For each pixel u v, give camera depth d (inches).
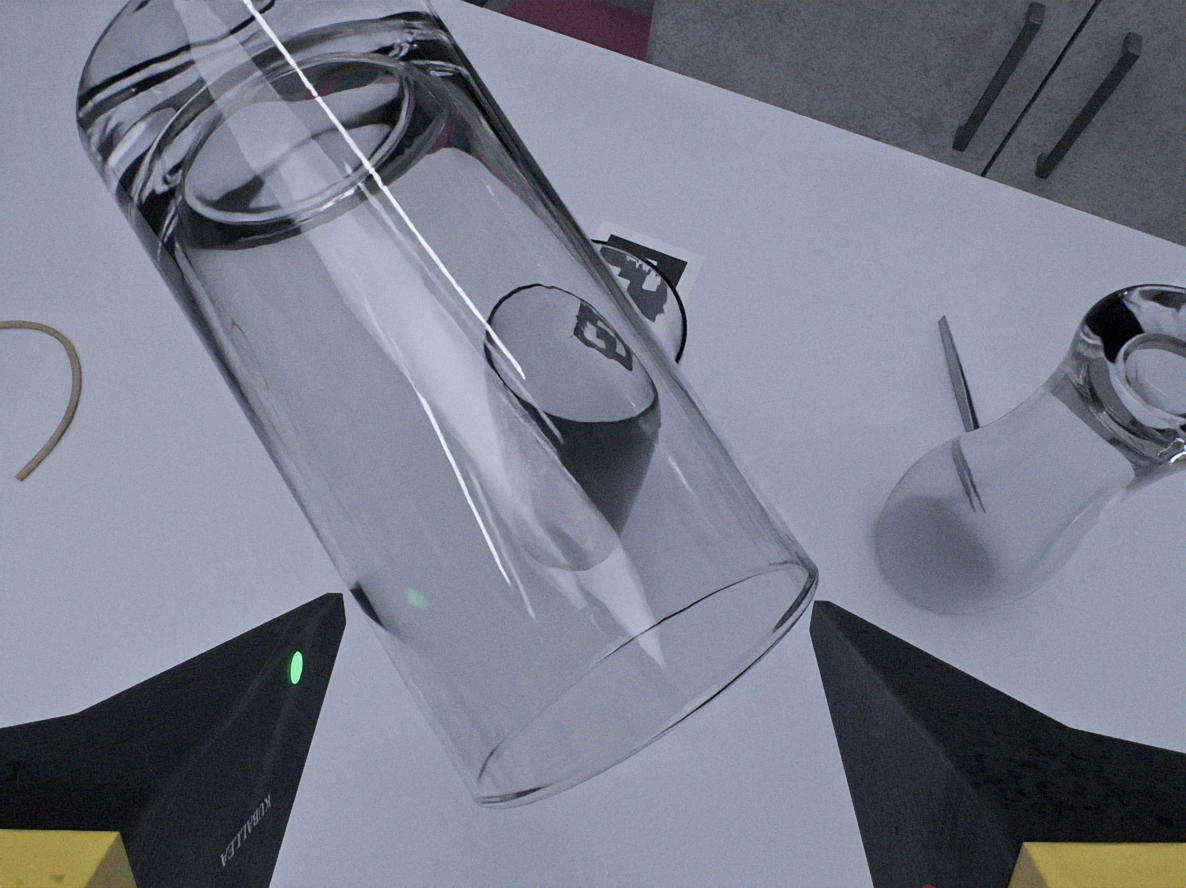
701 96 23.78
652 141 22.74
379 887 13.78
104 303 18.83
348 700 15.16
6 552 15.95
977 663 16.44
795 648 16.29
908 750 3.59
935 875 3.29
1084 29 27.02
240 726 3.55
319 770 14.56
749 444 18.41
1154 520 18.31
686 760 15.14
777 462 18.25
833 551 17.34
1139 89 27.93
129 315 18.73
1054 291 21.30
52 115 21.46
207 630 15.56
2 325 18.19
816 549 17.34
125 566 16.01
